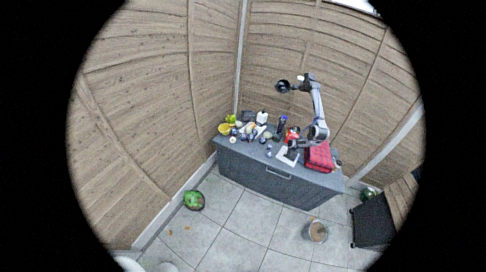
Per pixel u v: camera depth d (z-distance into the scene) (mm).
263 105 1215
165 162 679
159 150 608
